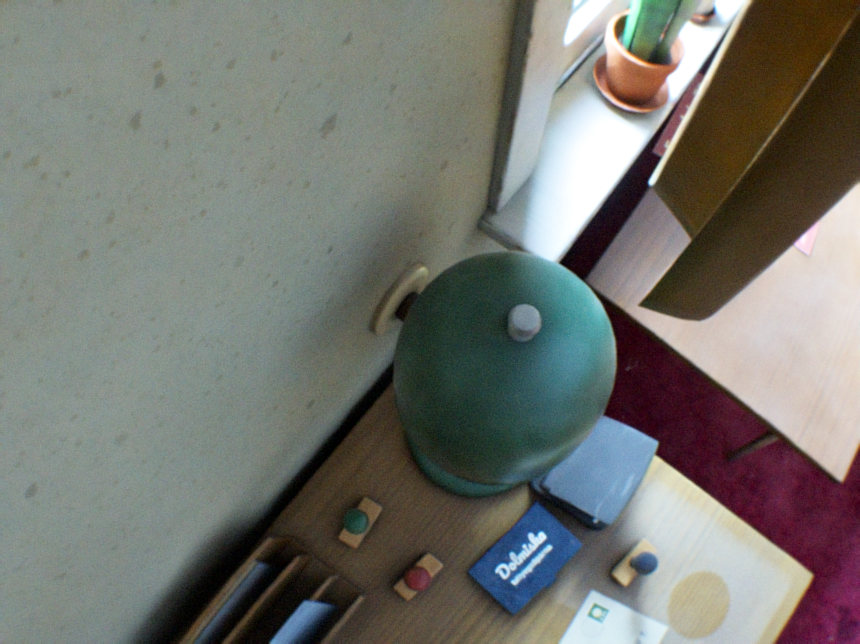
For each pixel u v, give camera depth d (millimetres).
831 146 273
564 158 740
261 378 468
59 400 264
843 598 1301
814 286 798
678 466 1460
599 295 802
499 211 715
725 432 1485
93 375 279
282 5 234
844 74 230
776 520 1396
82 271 232
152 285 281
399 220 507
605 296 798
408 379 440
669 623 657
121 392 310
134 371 310
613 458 671
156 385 339
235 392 442
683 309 494
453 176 549
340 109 326
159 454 393
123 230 240
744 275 419
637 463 661
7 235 185
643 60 691
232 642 575
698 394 1522
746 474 1444
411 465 735
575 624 662
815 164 290
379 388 830
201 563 635
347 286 502
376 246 501
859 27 204
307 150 326
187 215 273
